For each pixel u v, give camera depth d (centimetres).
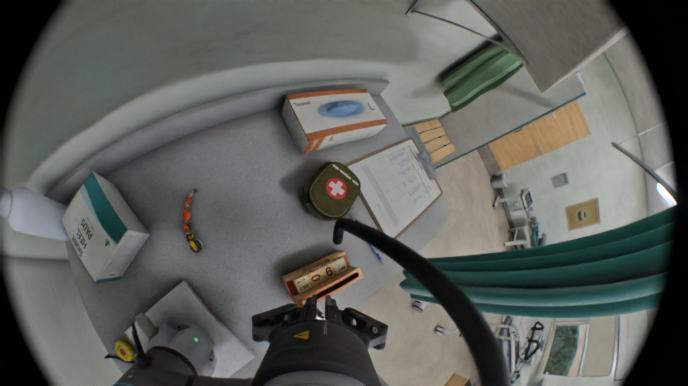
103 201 16.0
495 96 111.1
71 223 11.6
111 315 15.9
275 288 32.2
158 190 26.9
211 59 21.9
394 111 93.6
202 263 27.9
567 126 134.4
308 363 6.9
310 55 33.1
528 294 44.9
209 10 13.7
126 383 5.1
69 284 21.0
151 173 26.8
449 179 215.7
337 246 39.4
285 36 25.4
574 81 47.5
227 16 16.2
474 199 236.0
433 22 32.4
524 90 87.7
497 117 118.2
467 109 137.9
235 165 34.7
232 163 34.6
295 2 19.1
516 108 100.6
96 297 15.0
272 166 37.9
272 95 36.4
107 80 10.8
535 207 234.0
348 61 40.3
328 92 41.1
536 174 216.8
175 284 24.7
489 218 248.5
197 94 26.9
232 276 29.7
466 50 50.8
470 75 58.5
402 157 54.3
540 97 78.9
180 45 15.9
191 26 14.3
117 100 14.9
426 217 53.0
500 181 263.3
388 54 42.7
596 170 112.2
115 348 13.1
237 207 33.1
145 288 21.6
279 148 39.5
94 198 15.1
